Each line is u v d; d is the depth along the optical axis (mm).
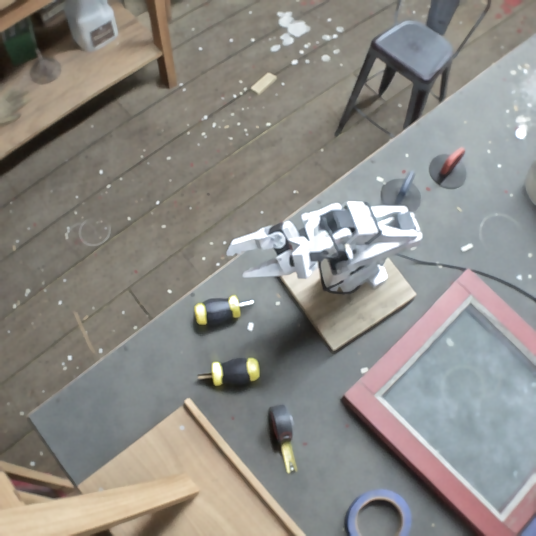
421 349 1025
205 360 1047
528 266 1123
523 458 974
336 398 1022
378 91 2339
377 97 2368
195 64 2428
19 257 2073
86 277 2046
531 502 909
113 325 1978
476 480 961
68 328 1971
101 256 2078
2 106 2038
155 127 2297
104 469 950
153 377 1034
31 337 1956
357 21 2542
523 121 1265
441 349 1057
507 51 2499
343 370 1042
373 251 948
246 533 912
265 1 2586
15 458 1790
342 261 955
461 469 969
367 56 1897
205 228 2124
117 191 2182
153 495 758
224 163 2233
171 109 2332
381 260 1051
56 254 2079
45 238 2104
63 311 1995
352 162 2239
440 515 938
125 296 2019
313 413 1011
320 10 2566
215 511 926
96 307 2003
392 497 930
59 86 2111
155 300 2015
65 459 972
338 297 1076
